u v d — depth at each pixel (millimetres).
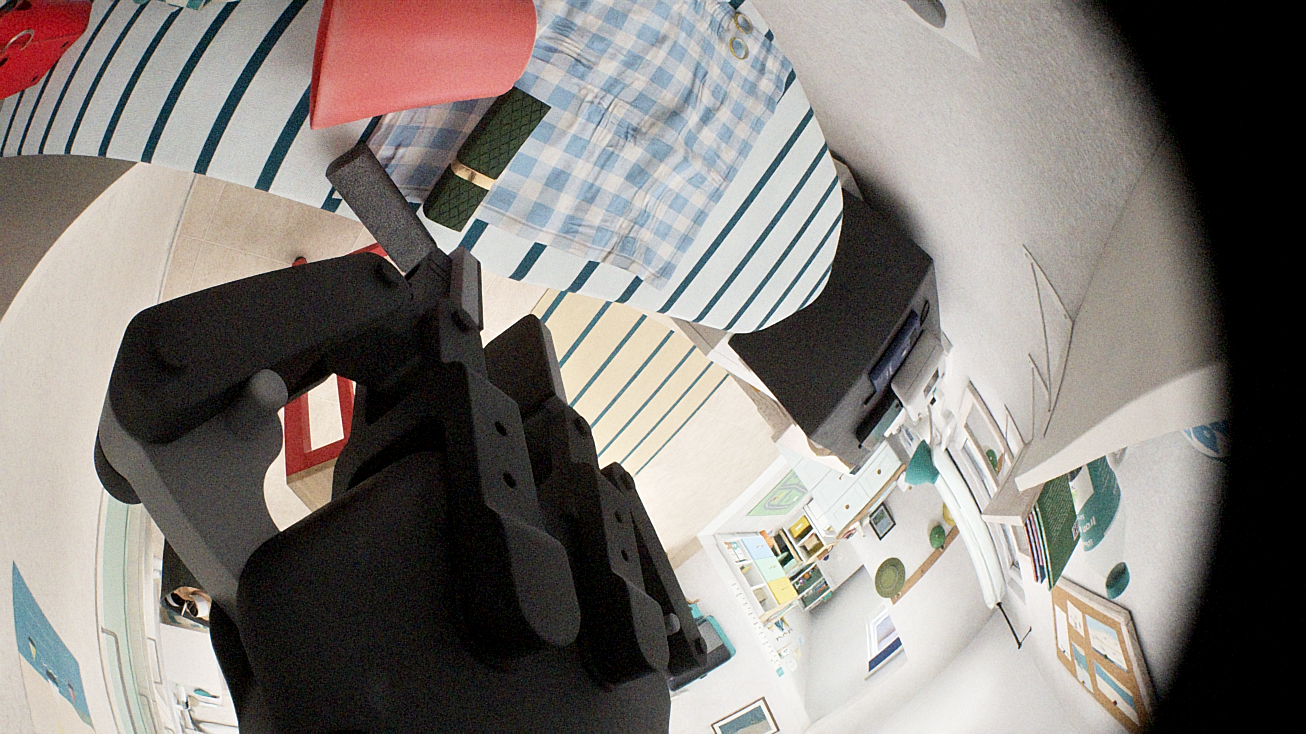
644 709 68
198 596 1212
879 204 571
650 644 64
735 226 393
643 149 309
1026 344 253
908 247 457
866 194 591
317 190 264
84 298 335
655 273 401
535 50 239
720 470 2817
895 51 147
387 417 82
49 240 166
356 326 66
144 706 667
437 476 64
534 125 249
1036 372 233
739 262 427
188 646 1712
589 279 387
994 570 1002
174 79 156
